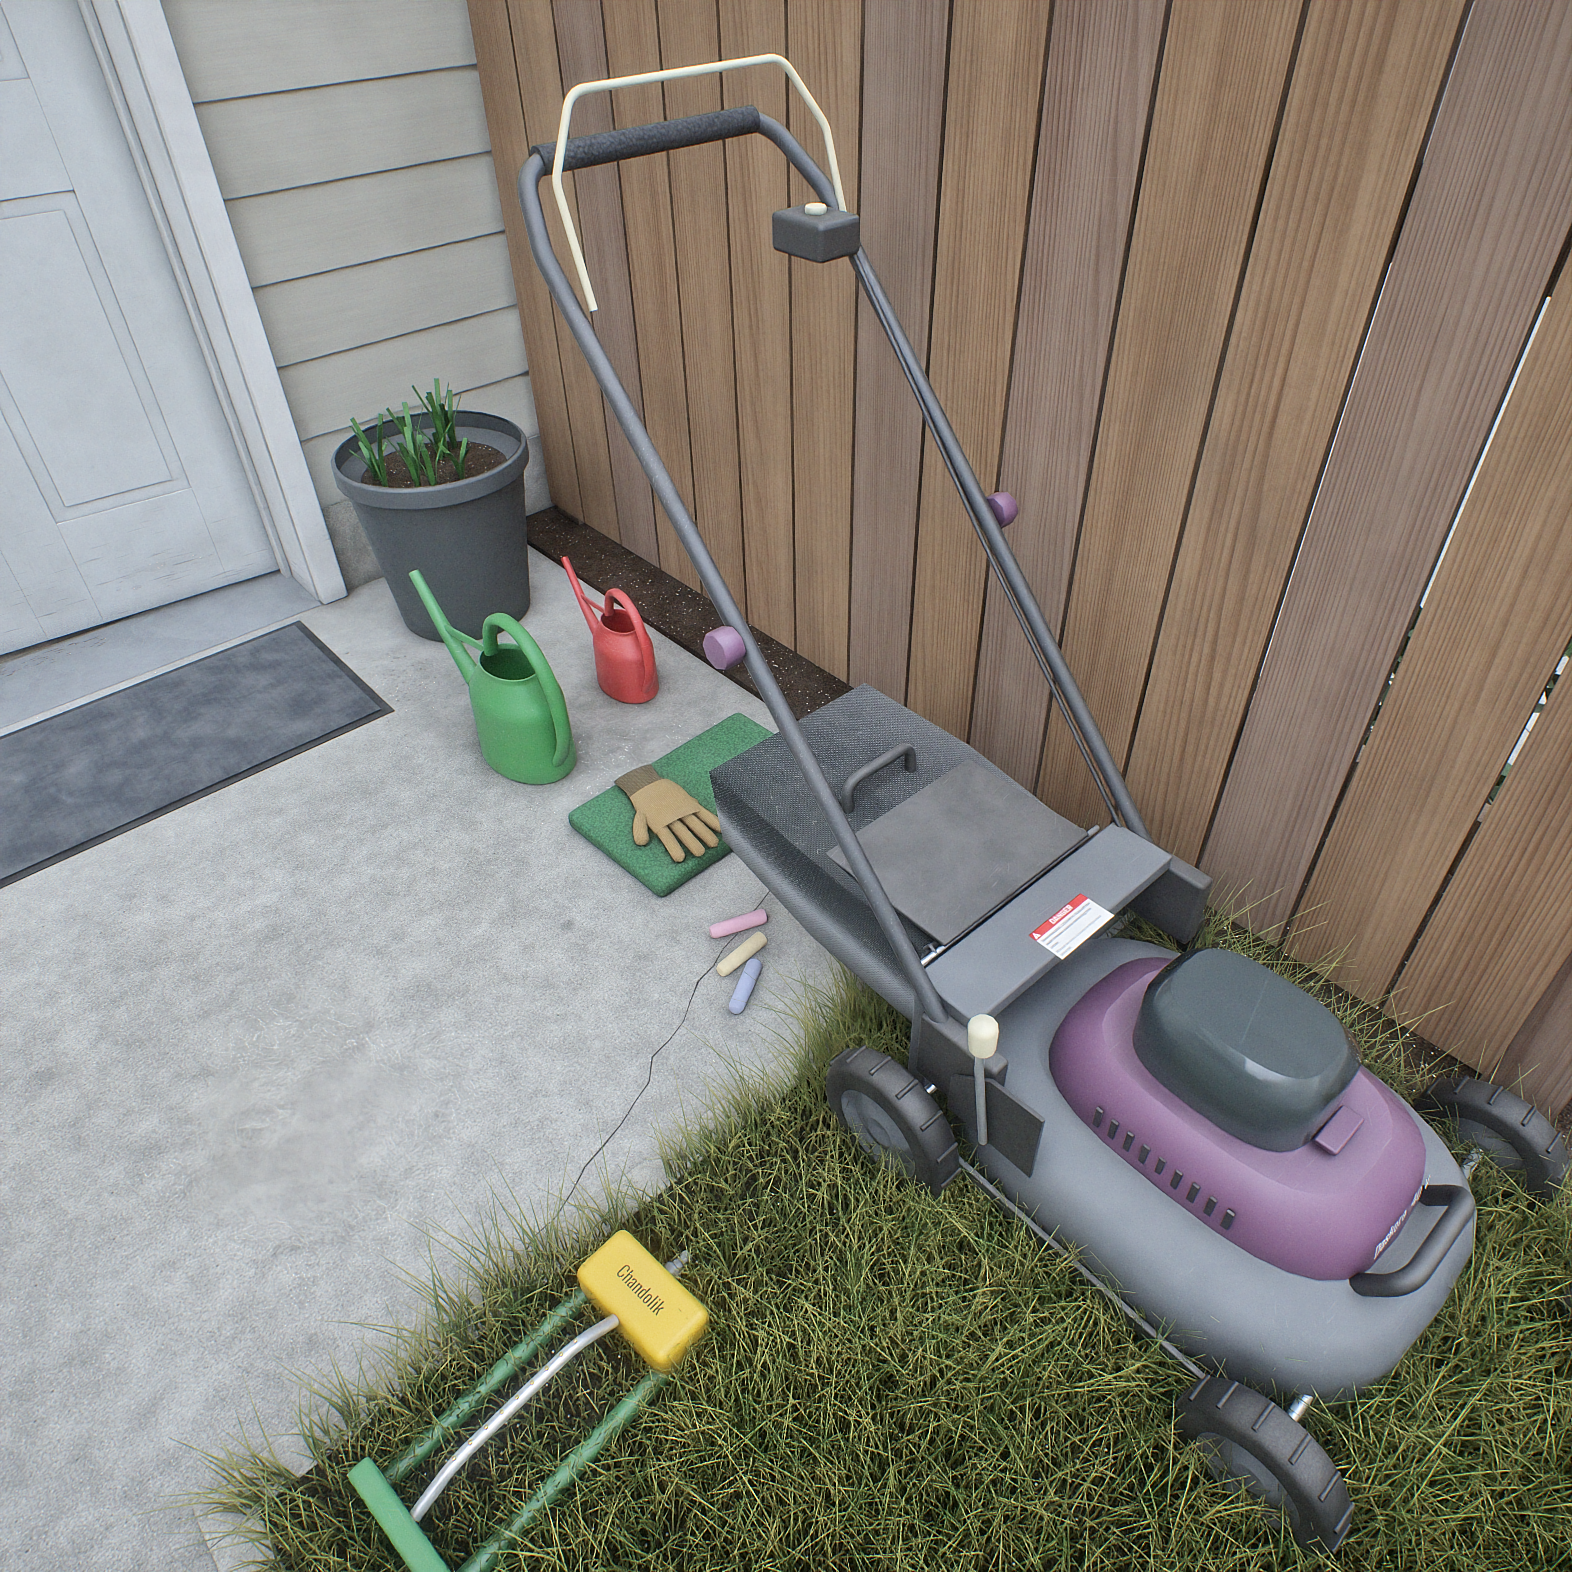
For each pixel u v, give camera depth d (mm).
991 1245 1322
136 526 2316
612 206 1994
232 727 2105
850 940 1435
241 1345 1252
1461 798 1291
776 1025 1574
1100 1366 1125
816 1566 1067
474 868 1822
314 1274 1313
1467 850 1314
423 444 2090
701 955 1674
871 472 1796
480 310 2399
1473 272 1048
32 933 1729
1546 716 1178
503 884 1793
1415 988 1456
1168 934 1536
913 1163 1304
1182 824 1633
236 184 1983
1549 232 991
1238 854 1579
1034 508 1575
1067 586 1595
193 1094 1503
